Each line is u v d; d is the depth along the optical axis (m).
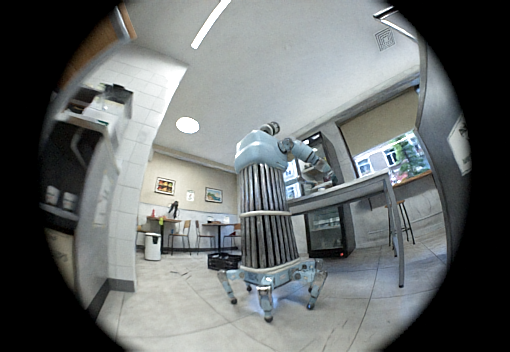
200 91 2.169
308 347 0.260
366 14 0.764
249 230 0.809
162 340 0.251
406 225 1.255
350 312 0.407
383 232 1.515
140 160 0.958
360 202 1.937
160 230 2.549
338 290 0.694
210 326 0.435
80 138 0.362
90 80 0.648
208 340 0.326
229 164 4.827
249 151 0.943
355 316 0.359
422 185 1.166
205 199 3.905
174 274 1.211
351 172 2.166
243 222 0.859
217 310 0.608
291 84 2.145
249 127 3.189
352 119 2.420
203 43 1.389
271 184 0.948
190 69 1.740
